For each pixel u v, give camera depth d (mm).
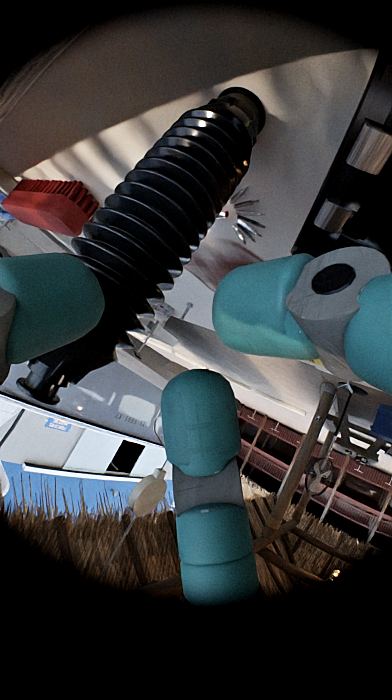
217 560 61
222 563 61
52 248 2883
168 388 84
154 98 174
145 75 160
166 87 162
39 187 376
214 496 71
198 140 120
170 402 80
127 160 252
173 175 113
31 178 403
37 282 55
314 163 163
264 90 137
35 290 54
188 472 74
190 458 74
